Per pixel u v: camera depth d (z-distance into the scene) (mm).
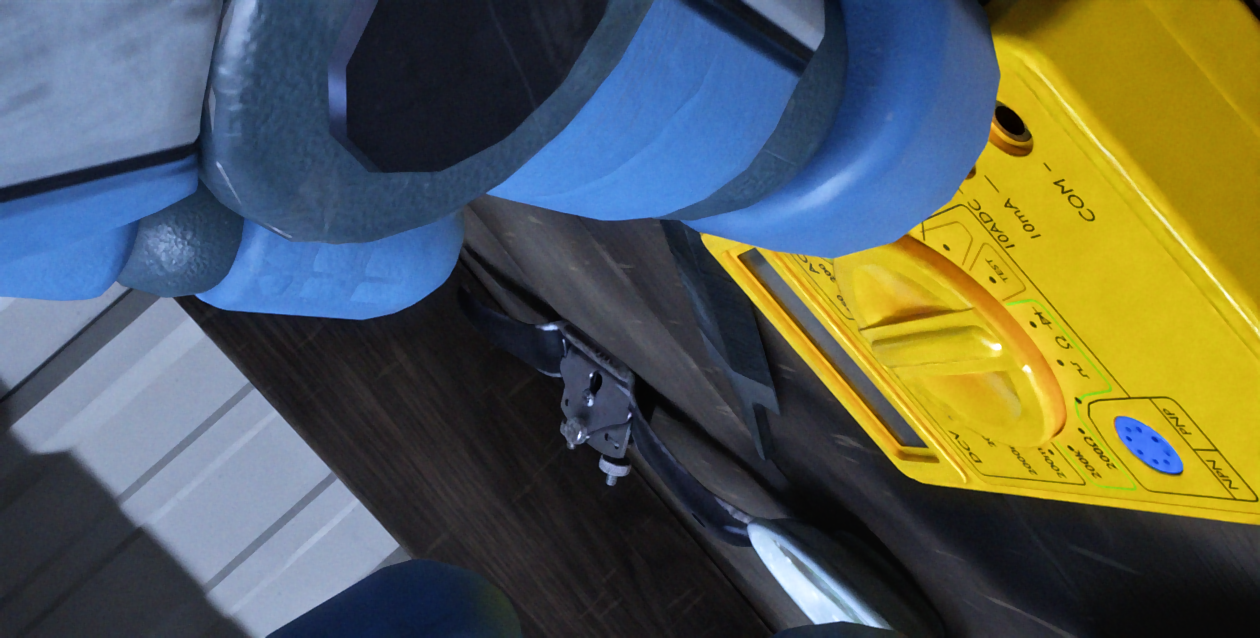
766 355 360
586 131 55
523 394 751
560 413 757
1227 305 124
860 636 103
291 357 720
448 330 736
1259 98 123
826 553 408
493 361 744
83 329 736
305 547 779
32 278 109
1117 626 285
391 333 729
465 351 740
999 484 213
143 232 113
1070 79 122
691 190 67
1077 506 254
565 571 771
